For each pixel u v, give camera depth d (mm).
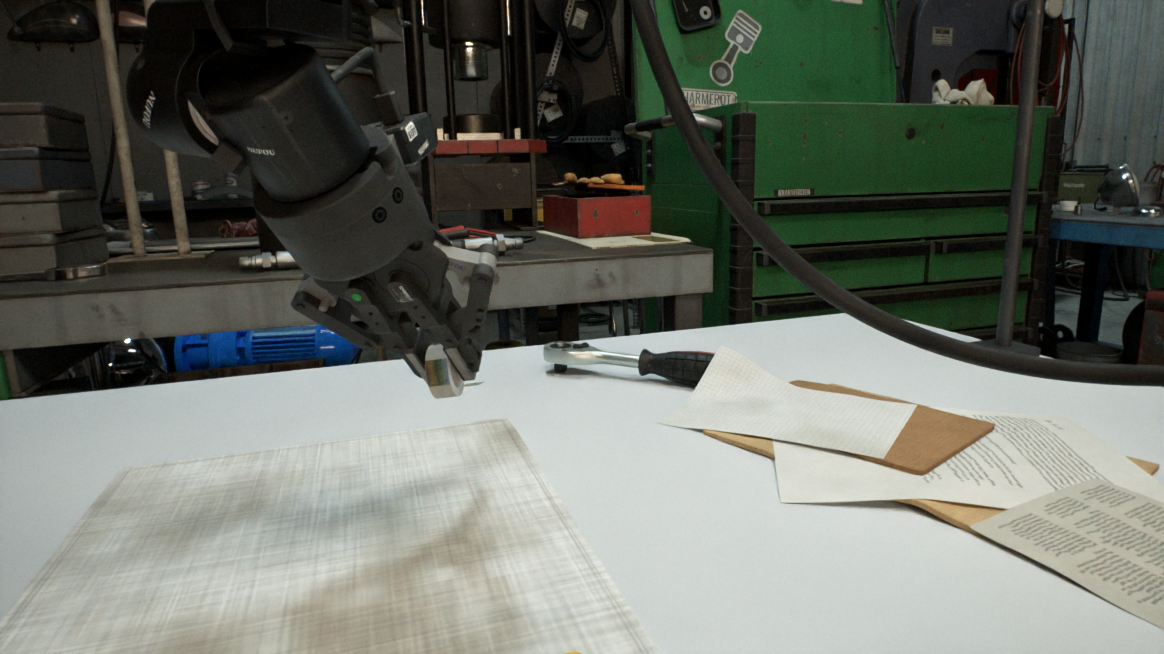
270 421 693
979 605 374
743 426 627
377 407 728
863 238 1535
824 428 613
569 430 650
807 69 2065
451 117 1453
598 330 4551
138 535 464
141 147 4427
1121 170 1781
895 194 2120
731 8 1969
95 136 4337
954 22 2227
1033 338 1739
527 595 390
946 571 407
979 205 1616
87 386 1309
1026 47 790
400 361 909
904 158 1524
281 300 919
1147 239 1491
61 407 750
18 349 857
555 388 779
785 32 2028
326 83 310
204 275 939
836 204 1462
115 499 518
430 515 485
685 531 462
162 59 322
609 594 389
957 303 1653
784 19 2022
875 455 552
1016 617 363
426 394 768
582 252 1093
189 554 439
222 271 977
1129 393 709
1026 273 1702
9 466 592
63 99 4247
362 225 334
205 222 4625
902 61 2243
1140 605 367
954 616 366
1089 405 678
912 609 373
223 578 412
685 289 1094
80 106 4281
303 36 312
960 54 2258
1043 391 724
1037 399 700
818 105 1435
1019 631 352
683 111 192
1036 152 1635
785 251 192
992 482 501
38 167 942
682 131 193
